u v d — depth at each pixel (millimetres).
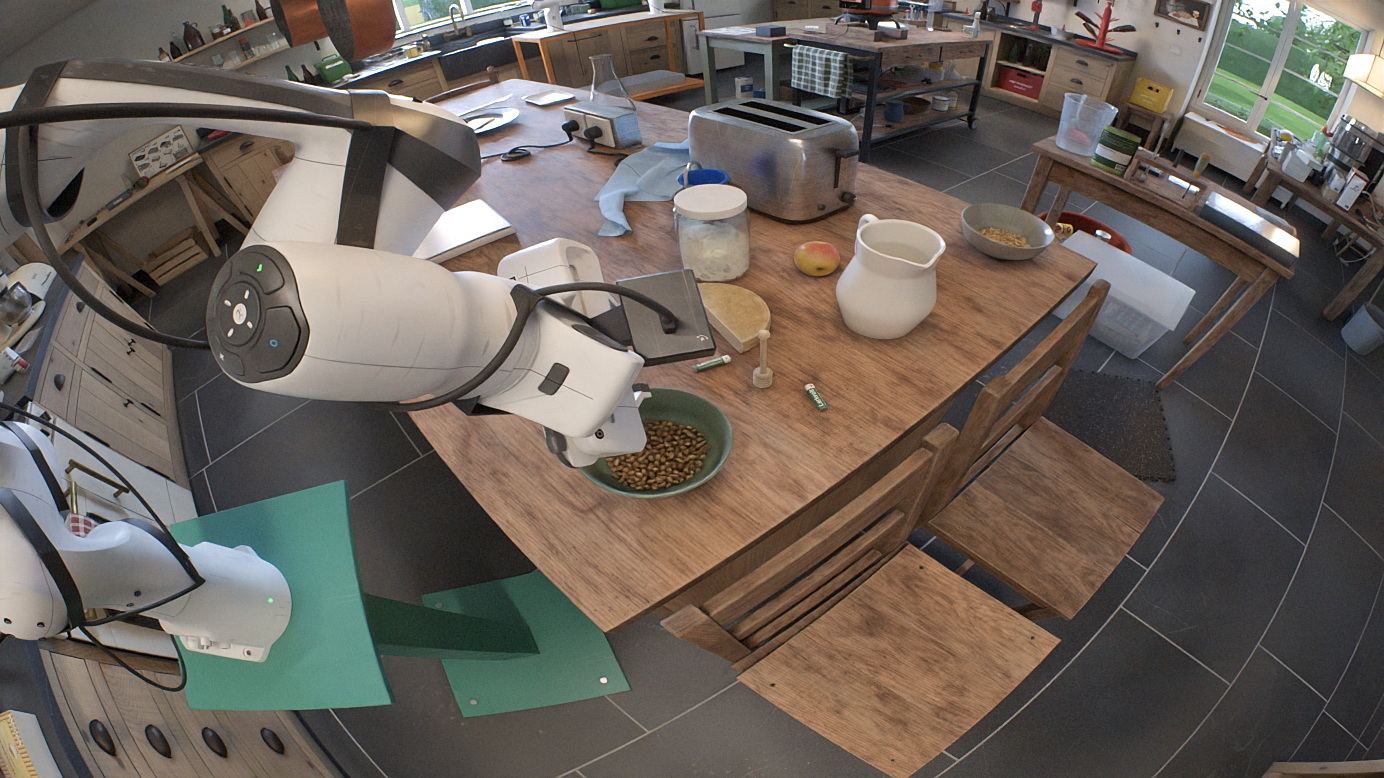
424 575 1346
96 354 1291
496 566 1367
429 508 1493
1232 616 1031
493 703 1082
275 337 163
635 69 3637
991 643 764
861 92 2439
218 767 522
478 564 1371
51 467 242
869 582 869
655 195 931
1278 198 2613
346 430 1700
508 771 951
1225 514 1268
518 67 3066
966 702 694
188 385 1914
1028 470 1009
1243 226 996
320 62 2446
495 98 1499
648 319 330
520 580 1327
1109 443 1494
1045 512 943
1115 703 943
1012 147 2937
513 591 1305
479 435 609
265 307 160
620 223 845
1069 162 1297
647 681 1143
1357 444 1324
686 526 525
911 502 708
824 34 2232
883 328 635
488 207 916
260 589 435
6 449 189
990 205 783
